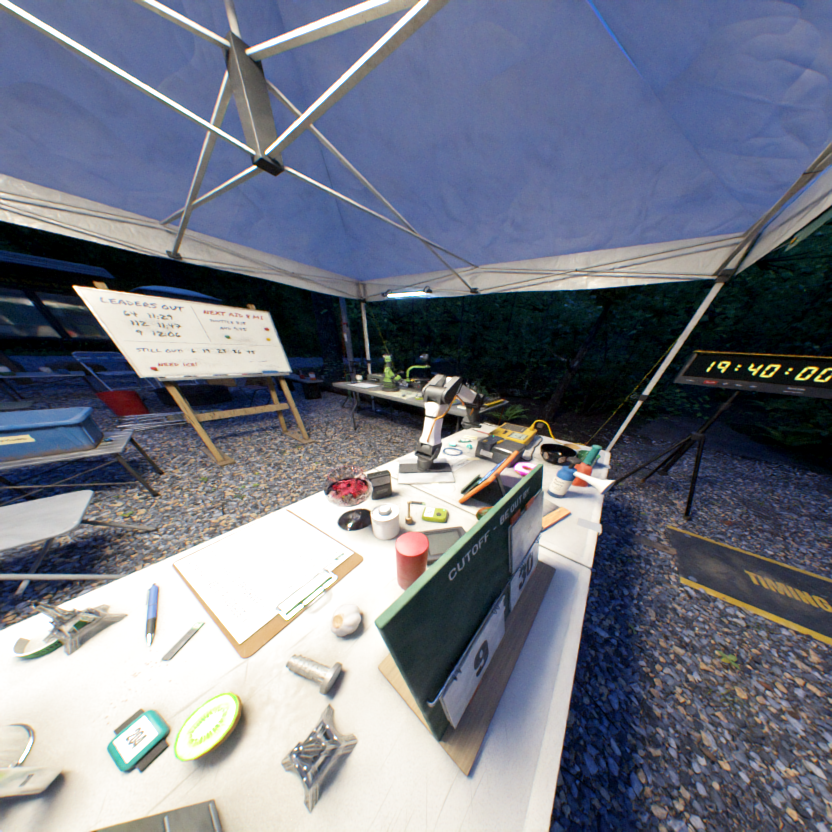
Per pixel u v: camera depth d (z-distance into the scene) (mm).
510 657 357
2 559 1066
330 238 1882
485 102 924
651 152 944
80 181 1168
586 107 871
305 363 9937
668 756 655
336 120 1133
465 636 279
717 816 571
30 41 778
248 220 1563
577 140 963
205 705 280
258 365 1959
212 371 1749
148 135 1053
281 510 641
